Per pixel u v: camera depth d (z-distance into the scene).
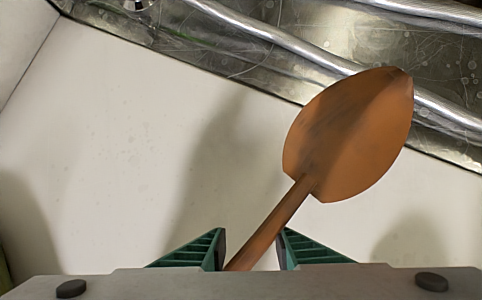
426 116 0.248
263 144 0.245
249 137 0.247
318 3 0.278
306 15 0.277
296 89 0.258
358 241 0.223
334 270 0.072
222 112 0.253
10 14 0.244
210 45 0.277
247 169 0.241
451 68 0.255
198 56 0.273
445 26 0.263
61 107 0.268
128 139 0.256
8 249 0.244
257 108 0.252
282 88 0.260
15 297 0.065
